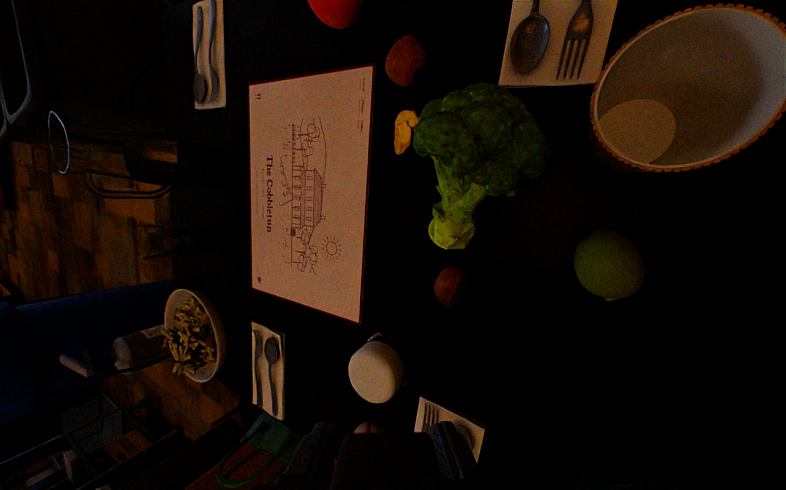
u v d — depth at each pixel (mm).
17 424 2894
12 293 4608
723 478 270
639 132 268
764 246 242
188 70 590
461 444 132
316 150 455
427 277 392
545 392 338
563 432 334
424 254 390
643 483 264
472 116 212
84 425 2384
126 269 2628
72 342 1379
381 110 394
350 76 410
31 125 831
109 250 2759
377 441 88
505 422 366
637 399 297
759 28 160
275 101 484
